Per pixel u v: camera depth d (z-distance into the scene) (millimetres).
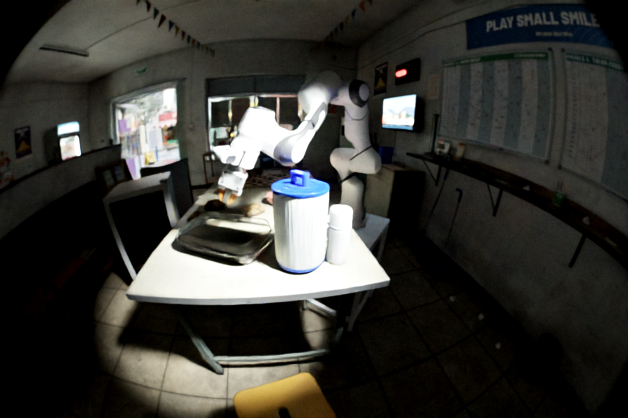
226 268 559
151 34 1545
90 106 2146
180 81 2713
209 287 479
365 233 973
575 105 367
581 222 422
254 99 3385
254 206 906
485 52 901
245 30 2345
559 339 495
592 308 308
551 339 536
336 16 2026
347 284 529
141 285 431
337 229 553
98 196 1314
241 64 2929
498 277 1156
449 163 1415
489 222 1269
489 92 1029
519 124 855
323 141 3935
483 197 1318
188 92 2901
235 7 1599
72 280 661
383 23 2053
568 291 530
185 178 1923
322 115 600
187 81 2795
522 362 626
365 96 665
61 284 547
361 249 689
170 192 1139
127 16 846
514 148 947
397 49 2053
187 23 1661
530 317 795
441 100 1581
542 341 591
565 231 606
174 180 1763
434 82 1620
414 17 1517
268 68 3081
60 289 522
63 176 810
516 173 978
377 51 2535
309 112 579
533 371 497
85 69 1302
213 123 3416
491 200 1138
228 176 539
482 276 1323
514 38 589
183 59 2559
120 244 916
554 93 490
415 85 1928
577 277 479
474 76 1114
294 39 2900
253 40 2751
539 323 704
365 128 816
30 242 394
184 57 2545
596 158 318
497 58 823
